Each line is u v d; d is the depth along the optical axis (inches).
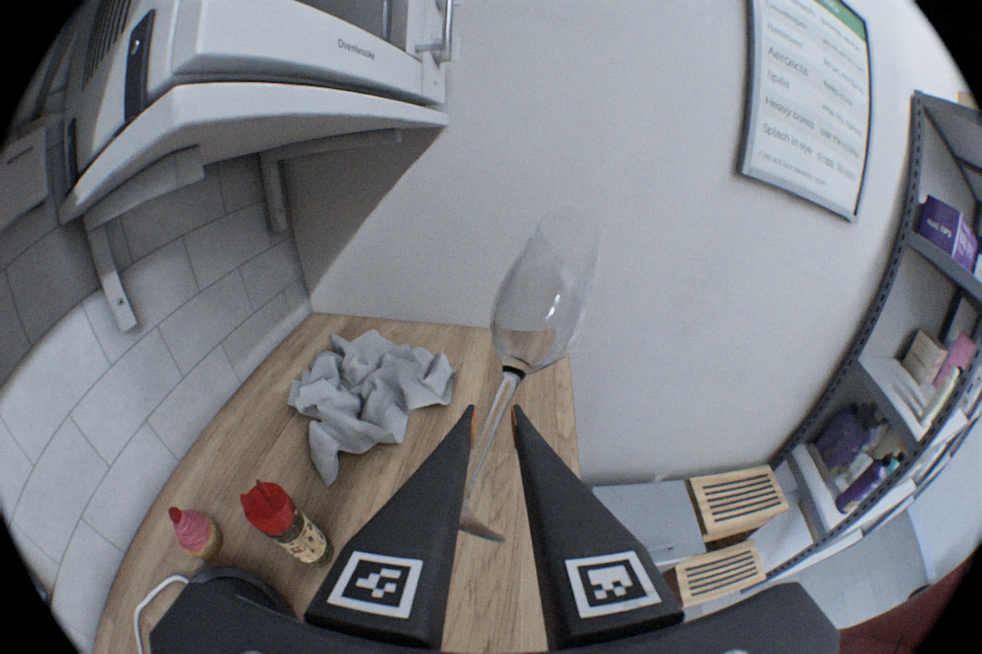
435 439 16.94
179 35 1.98
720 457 34.13
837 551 25.20
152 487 9.63
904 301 17.35
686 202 19.09
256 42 3.50
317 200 21.95
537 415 18.75
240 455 14.06
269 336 21.99
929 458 15.11
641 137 17.26
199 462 12.82
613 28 13.38
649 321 24.69
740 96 13.95
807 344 23.44
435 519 2.72
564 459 16.07
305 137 13.52
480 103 17.39
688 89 14.73
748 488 29.45
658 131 16.81
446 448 4.46
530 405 19.44
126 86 2.07
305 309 26.74
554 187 20.02
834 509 20.92
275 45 4.03
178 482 11.20
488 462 15.84
